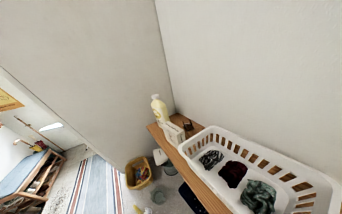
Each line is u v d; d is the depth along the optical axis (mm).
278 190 244
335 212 141
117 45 394
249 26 206
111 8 342
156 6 398
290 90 201
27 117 1758
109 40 375
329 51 149
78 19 316
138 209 527
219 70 306
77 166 1804
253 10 192
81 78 383
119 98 487
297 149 238
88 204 1232
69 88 378
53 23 296
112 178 1486
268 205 212
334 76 155
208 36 285
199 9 271
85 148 2230
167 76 567
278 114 236
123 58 423
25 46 289
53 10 286
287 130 237
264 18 185
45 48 309
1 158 1433
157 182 641
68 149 2298
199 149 365
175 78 534
